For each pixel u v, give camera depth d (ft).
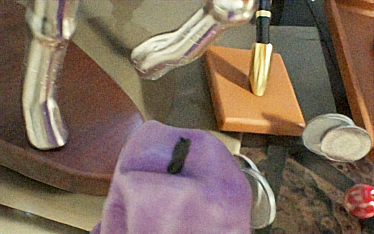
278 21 2.612
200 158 0.871
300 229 4.619
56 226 1.360
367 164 5.383
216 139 0.900
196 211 0.799
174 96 1.583
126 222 0.862
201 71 1.689
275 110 1.504
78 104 1.276
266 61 1.496
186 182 0.803
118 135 1.250
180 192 0.787
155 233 0.800
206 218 0.810
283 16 3.279
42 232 1.348
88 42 1.626
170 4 1.868
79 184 1.177
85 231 1.366
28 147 1.158
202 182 0.827
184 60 1.093
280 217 4.640
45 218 1.367
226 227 0.838
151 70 1.140
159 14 1.814
